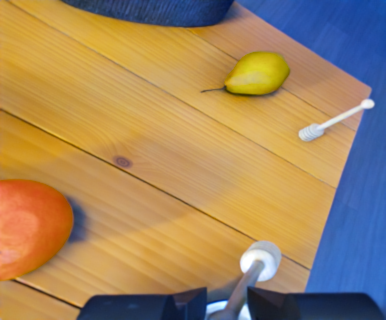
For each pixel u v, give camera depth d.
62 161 0.329
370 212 1.505
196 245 0.342
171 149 0.382
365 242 1.415
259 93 0.452
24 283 0.280
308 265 0.383
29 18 0.389
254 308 0.141
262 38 0.544
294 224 0.401
